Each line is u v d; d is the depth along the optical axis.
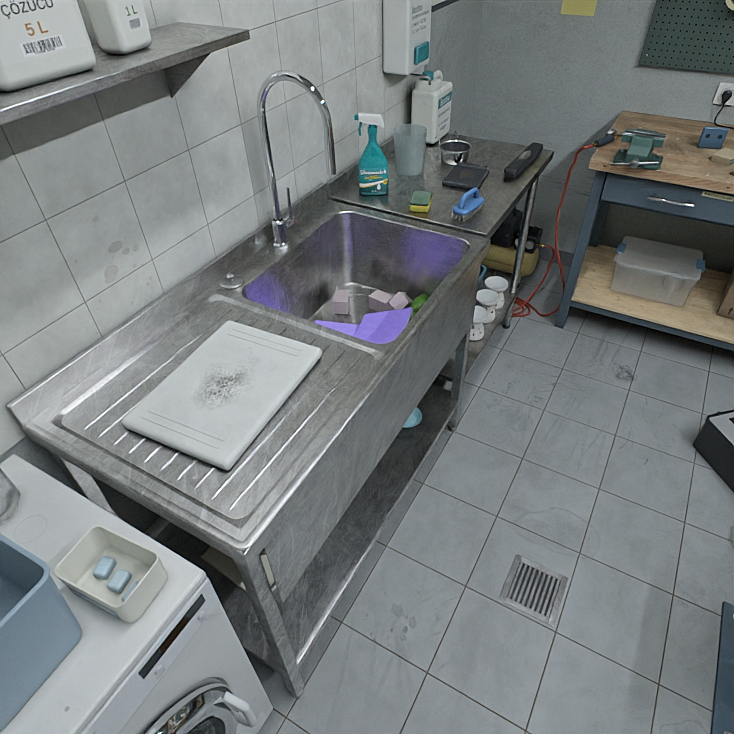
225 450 1.051
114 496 1.481
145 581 0.869
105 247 1.194
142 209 1.247
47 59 0.821
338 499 1.247
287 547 1.080
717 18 2.165
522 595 1.750
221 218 1.483
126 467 1.057
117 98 1.106
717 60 2.245
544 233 3.120
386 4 1.812
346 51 1.735
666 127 2.367
